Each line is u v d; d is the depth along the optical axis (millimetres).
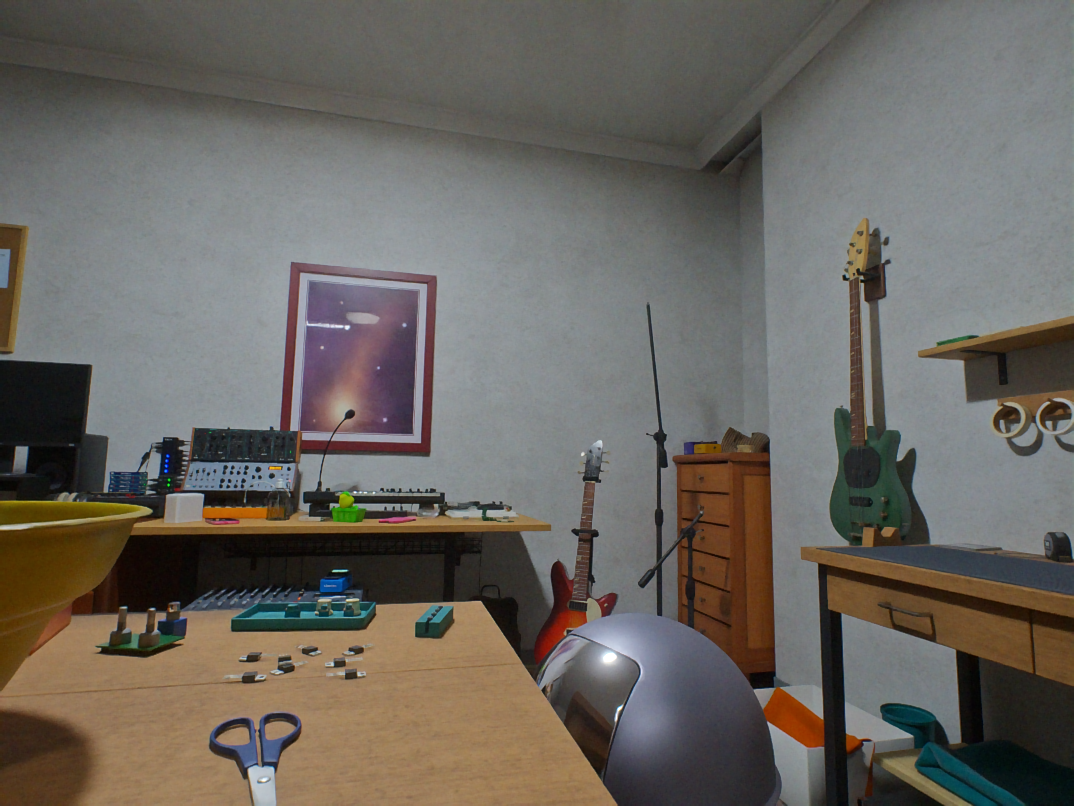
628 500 3180
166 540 2343
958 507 1810
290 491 2495
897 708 1921
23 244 2593
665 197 3431
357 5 2401
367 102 3000
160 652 519
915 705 1926
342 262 2939
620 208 3351
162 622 559
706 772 665
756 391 3301
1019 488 1636
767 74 2753
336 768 322
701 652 771
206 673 467
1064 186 1558
